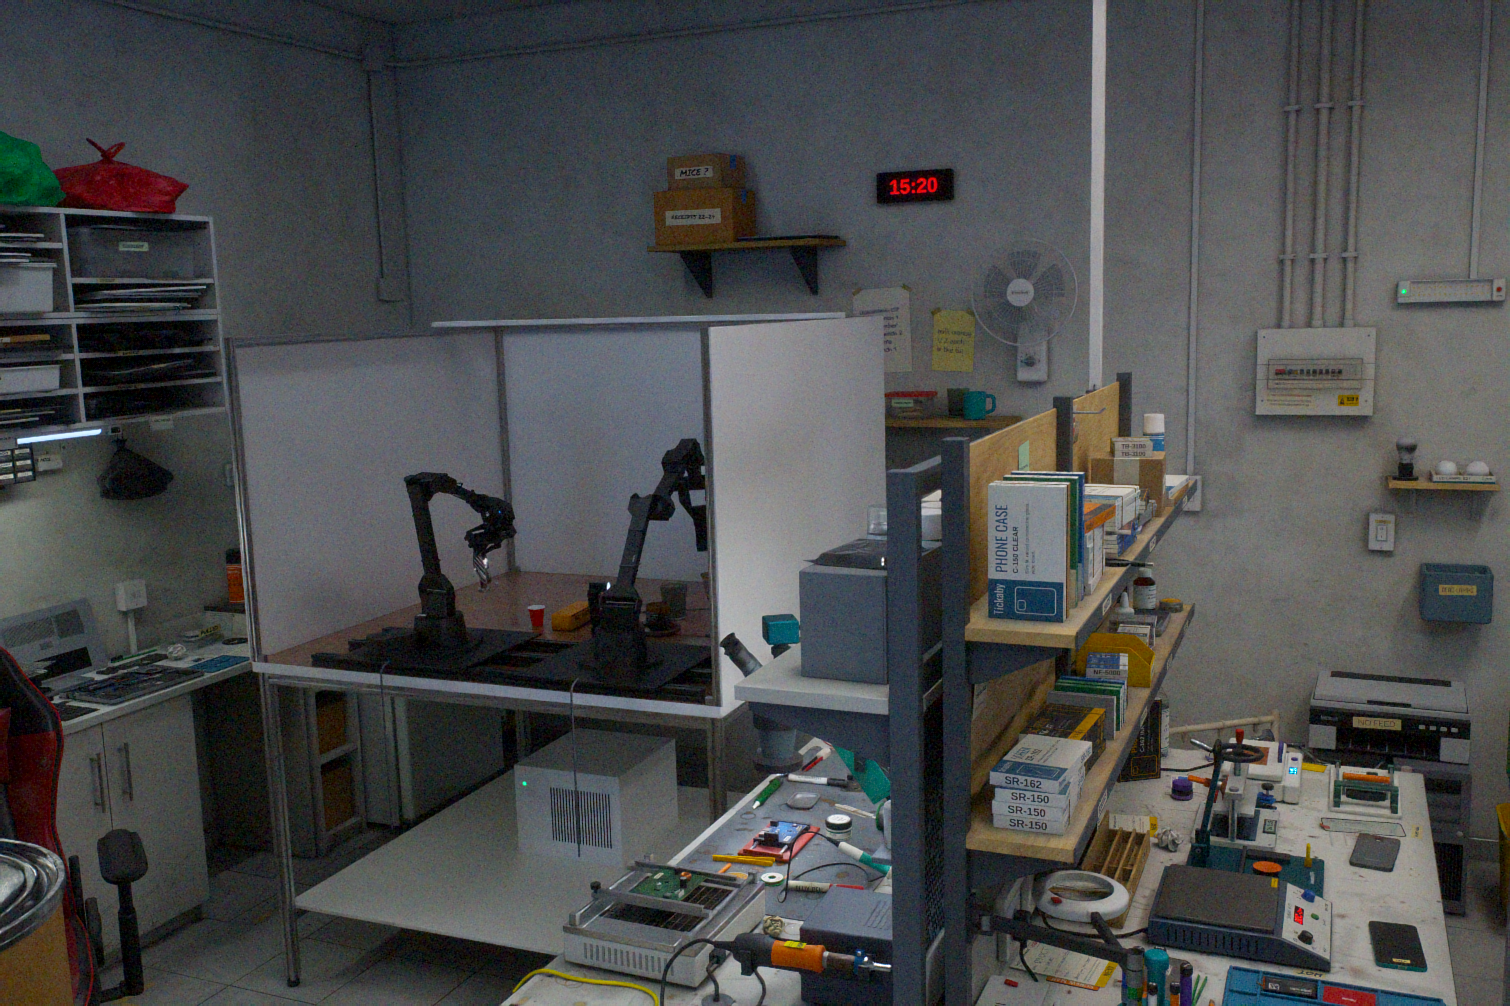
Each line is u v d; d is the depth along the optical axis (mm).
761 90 4891
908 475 1721
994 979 1997
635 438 4456
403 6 5141
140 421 4388
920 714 1774
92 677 4052
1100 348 3018
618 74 5103
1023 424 2121
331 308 5193
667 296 5161
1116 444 2539
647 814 4023
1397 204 4147
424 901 3707
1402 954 2116
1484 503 4176
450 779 4939
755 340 3168
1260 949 2115
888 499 1737
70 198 3832
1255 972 2082
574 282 5310
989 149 4604
